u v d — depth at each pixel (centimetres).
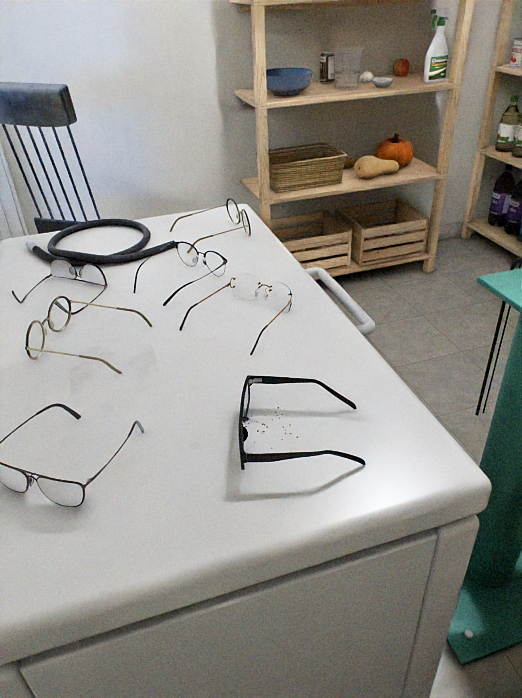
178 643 56.4
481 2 250.8
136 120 232.6
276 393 72.8
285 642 63.1
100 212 248.4
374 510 56.7
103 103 225.4
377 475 60.5
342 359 78.5
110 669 55.1
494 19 256.8
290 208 276.2
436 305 254.9
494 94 270.9
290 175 236.2
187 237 116.3
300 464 62.3
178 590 51.6
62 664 52.2
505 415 112.0
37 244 112.5
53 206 240.8
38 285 100.8
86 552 53.8
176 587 51.5
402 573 62.9
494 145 289.0
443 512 58.6
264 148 221.2
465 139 285.9
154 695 60.4
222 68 232.1
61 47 210.7
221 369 77.6
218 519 56.5
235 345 82.4
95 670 54.4
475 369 214.3
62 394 74.3
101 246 114.1
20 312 92.9
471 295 261.3
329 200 280.5
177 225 122.0
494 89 269.5
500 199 292.6
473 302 255.9
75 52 213.0
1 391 75.3
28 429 68.8
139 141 237.4
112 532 55.7
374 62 250.3
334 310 89.7
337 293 98.7
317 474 61.0
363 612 65.0
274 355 79.9
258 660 63.4
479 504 60.0
